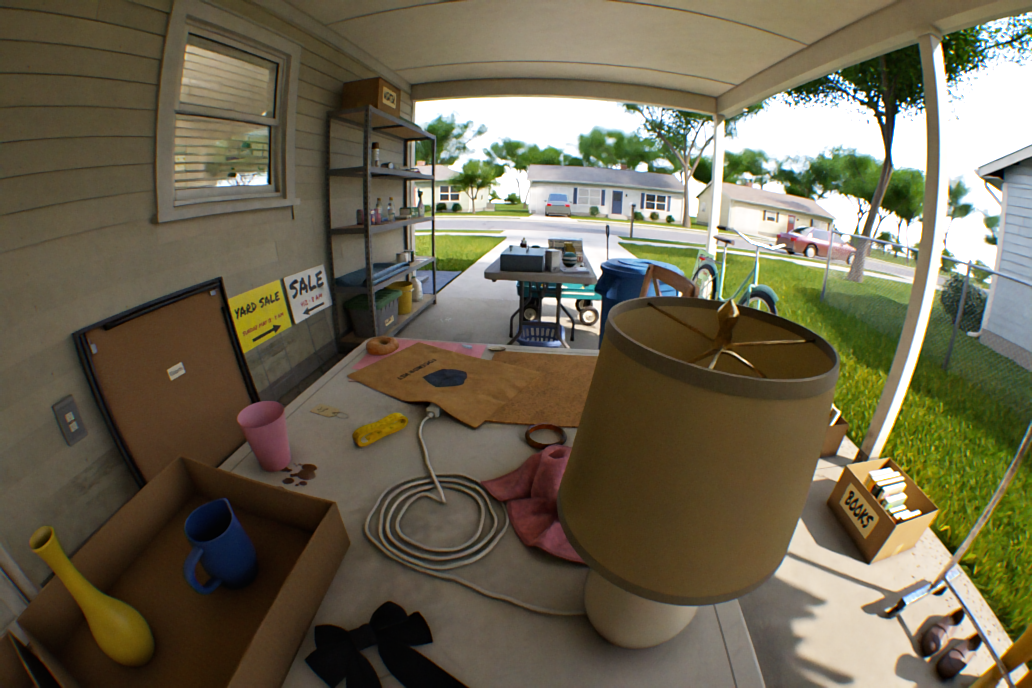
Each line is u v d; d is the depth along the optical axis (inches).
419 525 16.88
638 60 104.22
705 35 76.15
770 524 6.15
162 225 43.21
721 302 10.78
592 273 81.09
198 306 52.56
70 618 4.50
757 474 5.90
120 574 8.42
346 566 13.78
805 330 8.51
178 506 13.68
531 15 78.70
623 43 92.07
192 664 6.64
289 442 21.94
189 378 49.02
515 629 11.71
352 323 109.24
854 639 23.53
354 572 13.55
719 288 116.45
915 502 35.25
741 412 5.83
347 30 78.85
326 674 8.34
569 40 94.18
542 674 9.79
